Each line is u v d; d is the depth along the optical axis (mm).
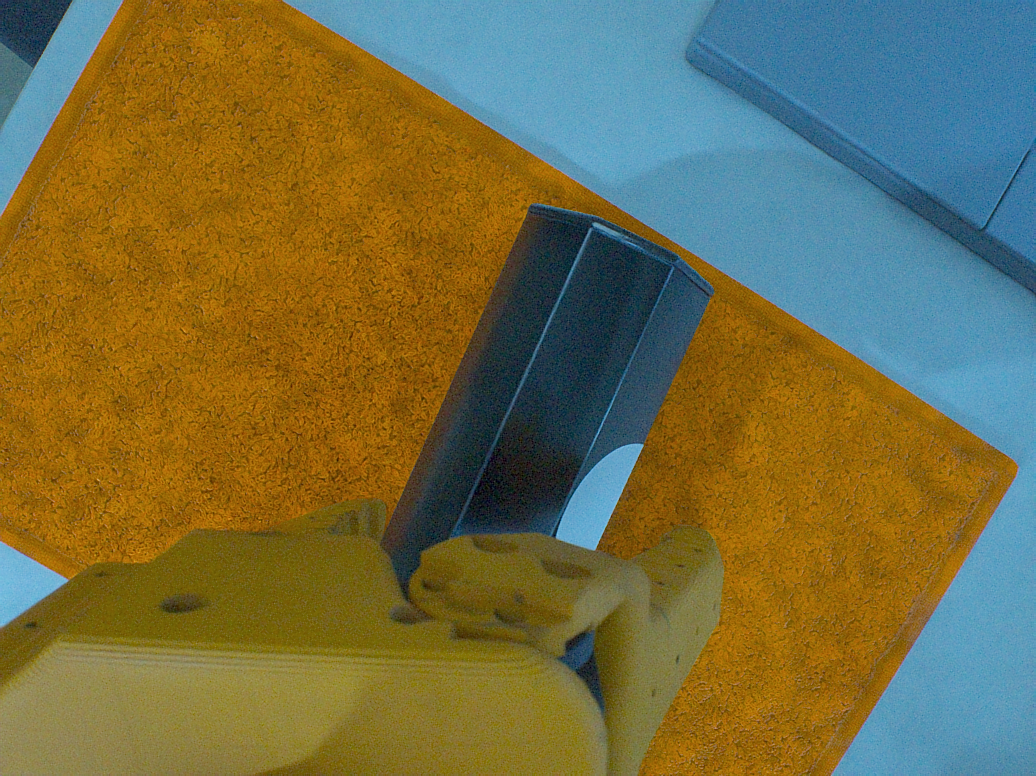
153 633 57
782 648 219
